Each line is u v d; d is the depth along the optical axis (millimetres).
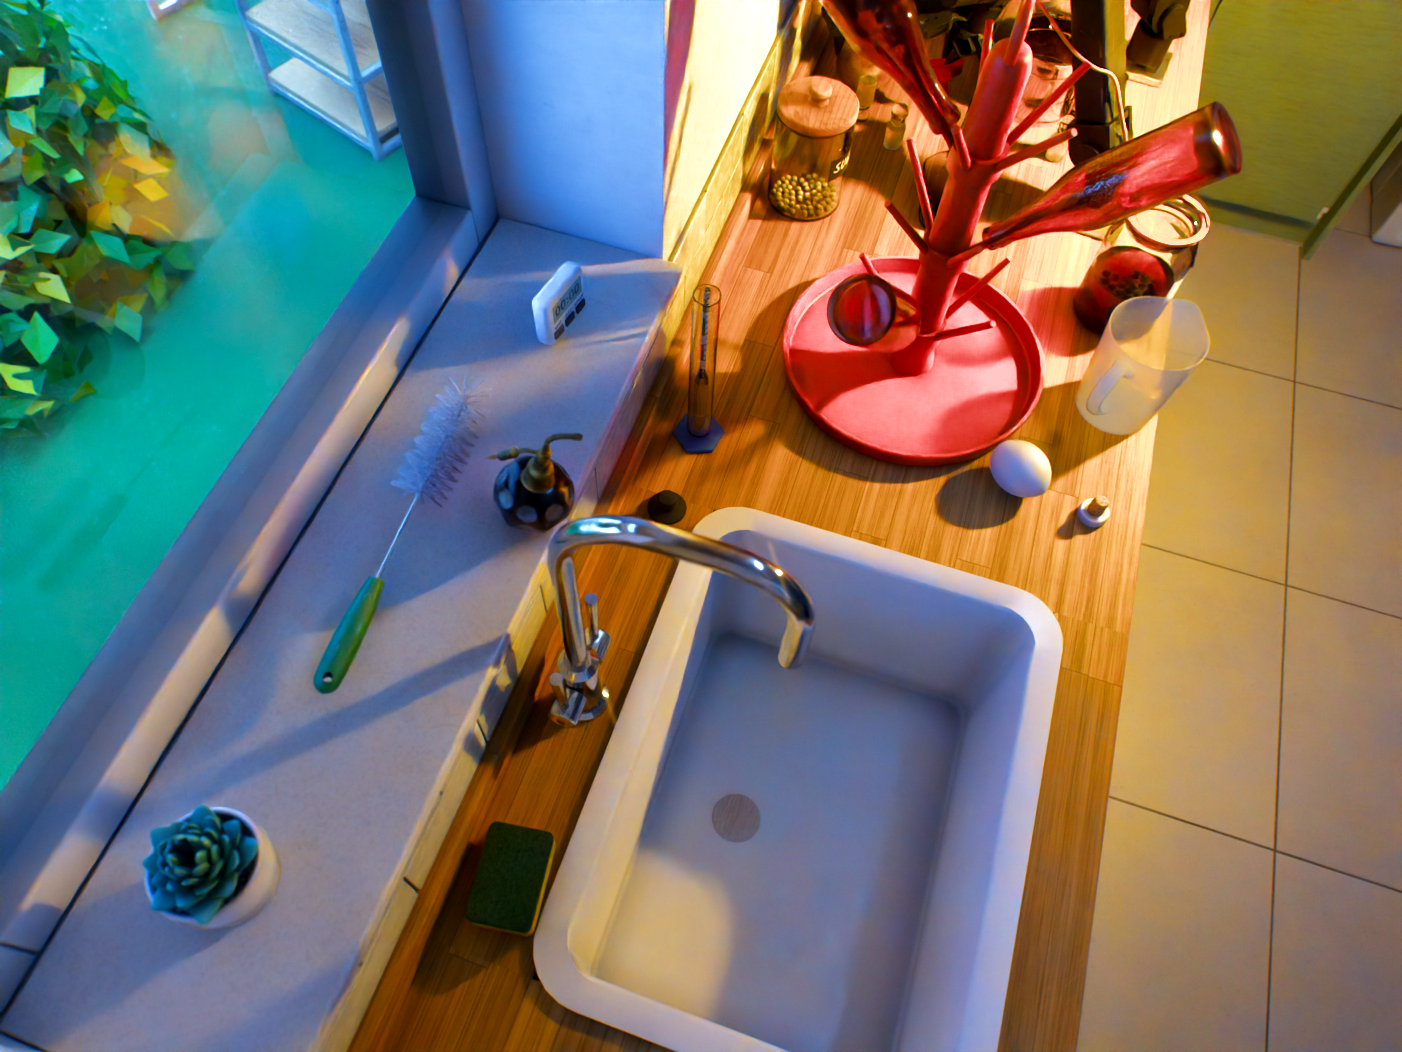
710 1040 921
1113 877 1889
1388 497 2331
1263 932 1844
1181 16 1542
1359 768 2003
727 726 1345
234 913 729
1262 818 1950
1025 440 1275
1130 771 1992
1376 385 2498
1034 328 1370
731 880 1245
